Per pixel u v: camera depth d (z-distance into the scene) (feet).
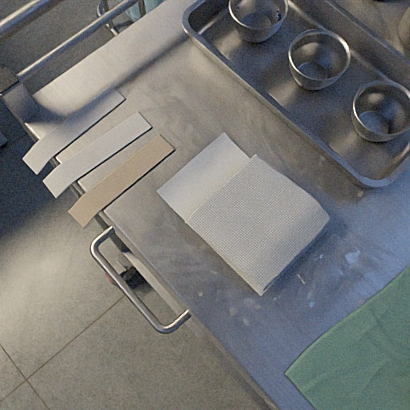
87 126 1.670
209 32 1.786
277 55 1.754
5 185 4.759
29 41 5.273
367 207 1.581
